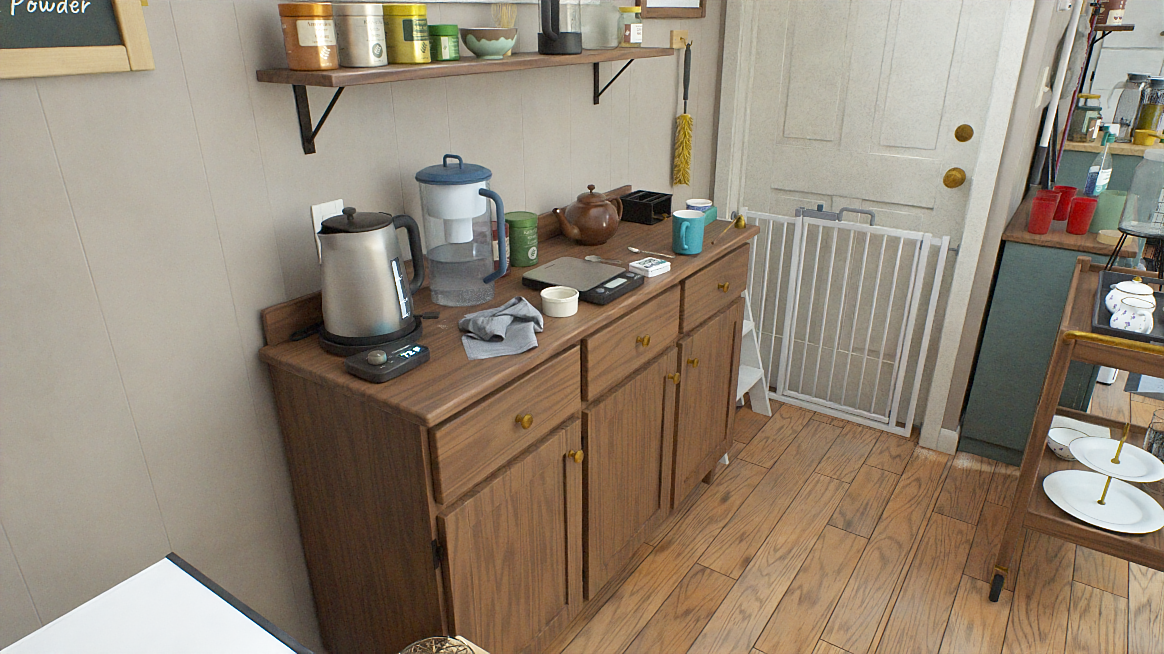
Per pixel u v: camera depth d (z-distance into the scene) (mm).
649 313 1659
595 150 2096
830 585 1995
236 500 1374
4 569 1074
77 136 1027
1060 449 2045
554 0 1565
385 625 1429
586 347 1472
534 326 1350
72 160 1029
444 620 1309
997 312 2374
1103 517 1824
